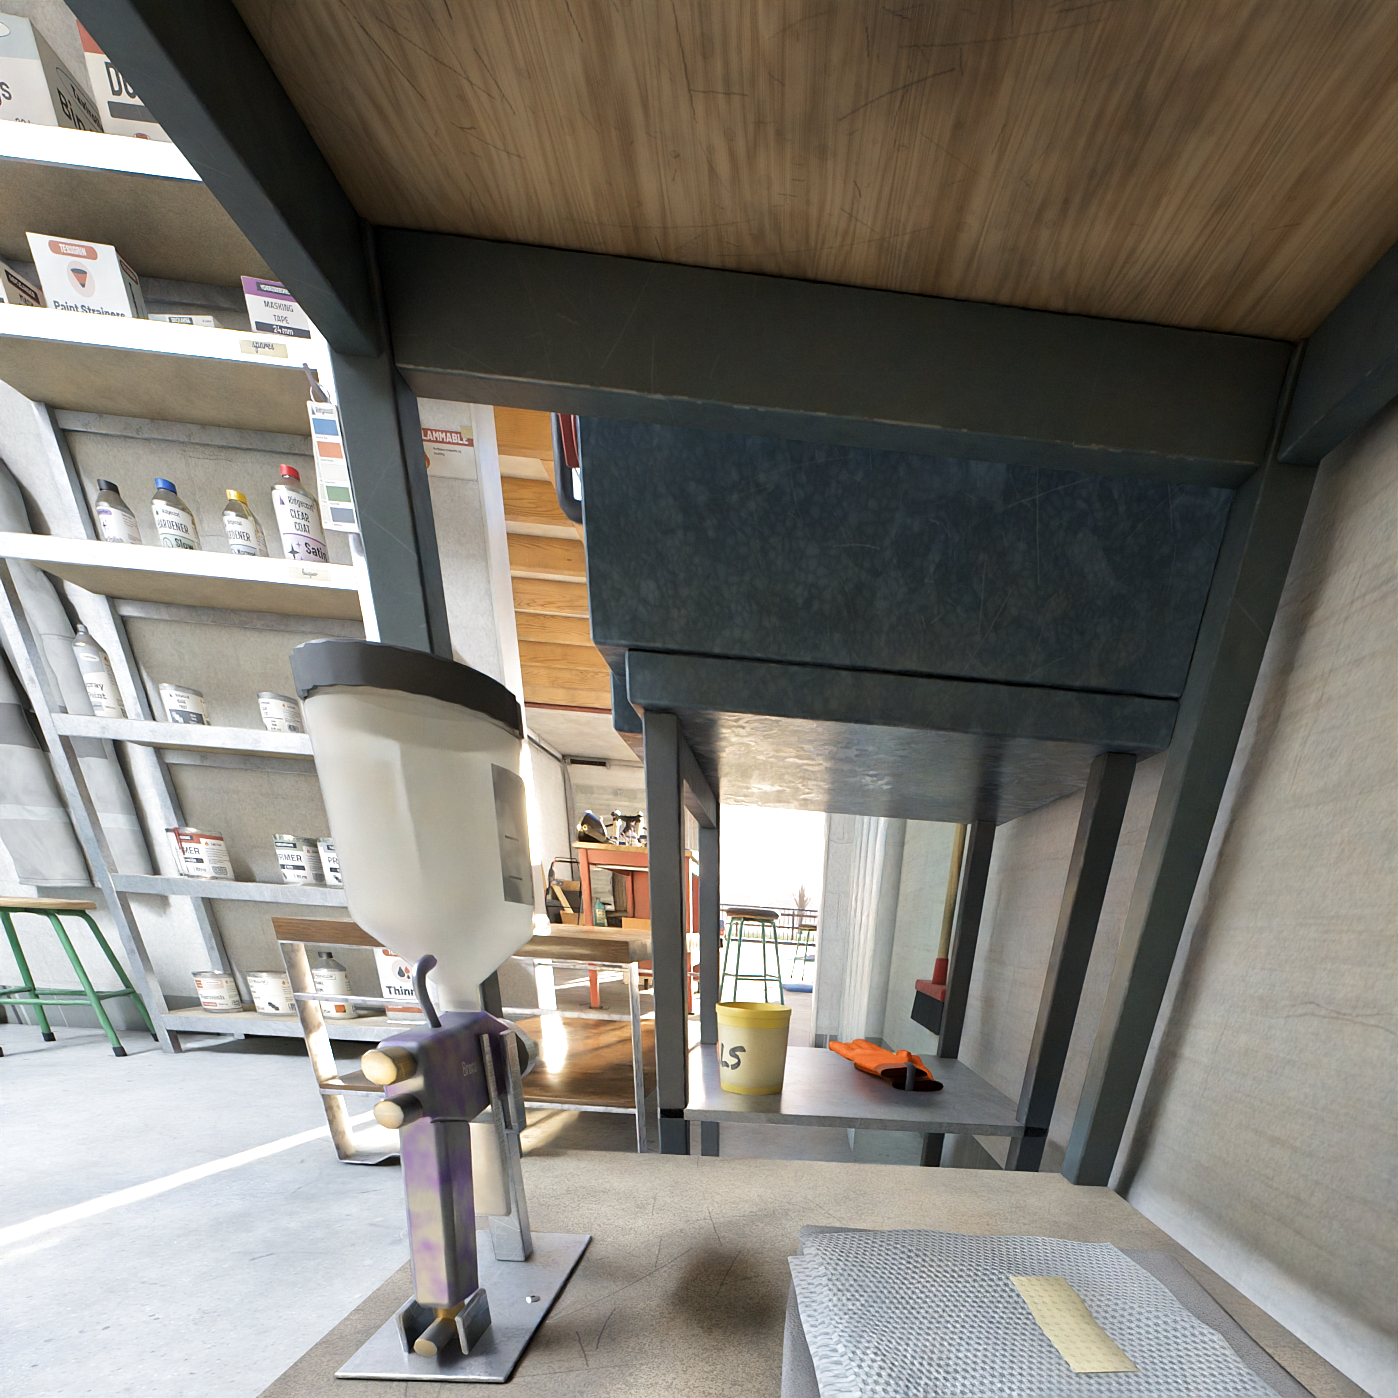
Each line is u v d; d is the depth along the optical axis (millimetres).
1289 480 473
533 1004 2378
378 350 429
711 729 678
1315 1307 483
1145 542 572
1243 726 584
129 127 1320
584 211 396
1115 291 422
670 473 543
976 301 435
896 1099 922
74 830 2055
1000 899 1208
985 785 840
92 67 1287
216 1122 1505
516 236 413
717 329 435
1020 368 447
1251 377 453
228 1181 1207
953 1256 437
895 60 318
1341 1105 467
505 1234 468
